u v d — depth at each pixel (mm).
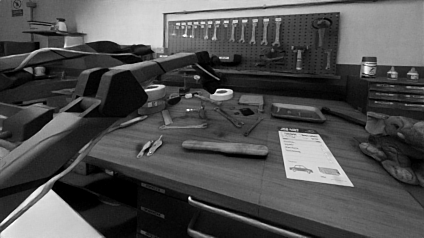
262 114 601
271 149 378
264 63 905
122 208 606
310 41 832
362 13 791
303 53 844
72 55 381
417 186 275
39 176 148
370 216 223
